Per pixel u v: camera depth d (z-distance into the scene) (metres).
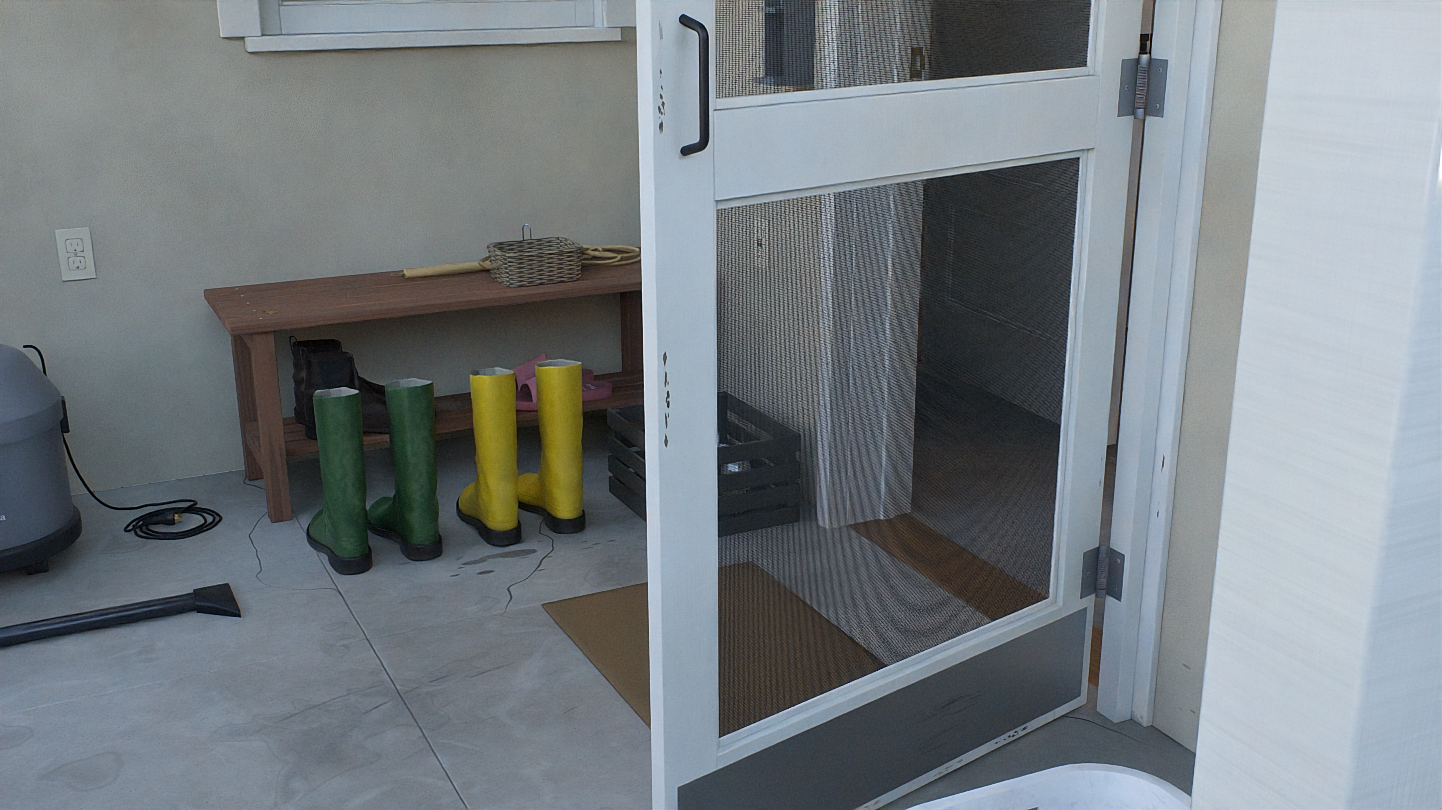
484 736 2.314
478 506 3.092
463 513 3.176
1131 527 2.248
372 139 3.429
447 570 2.929
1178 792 1.671
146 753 2.271
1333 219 0.607
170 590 2.843
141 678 2.503
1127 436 2.227
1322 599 0.640
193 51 3.205
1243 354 0.661
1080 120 2.027
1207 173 2.074
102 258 3.235
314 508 3.254
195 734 2.324
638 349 3.785
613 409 3.289
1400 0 0.565
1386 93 0.576
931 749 2.144
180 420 3.405
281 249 3.403
